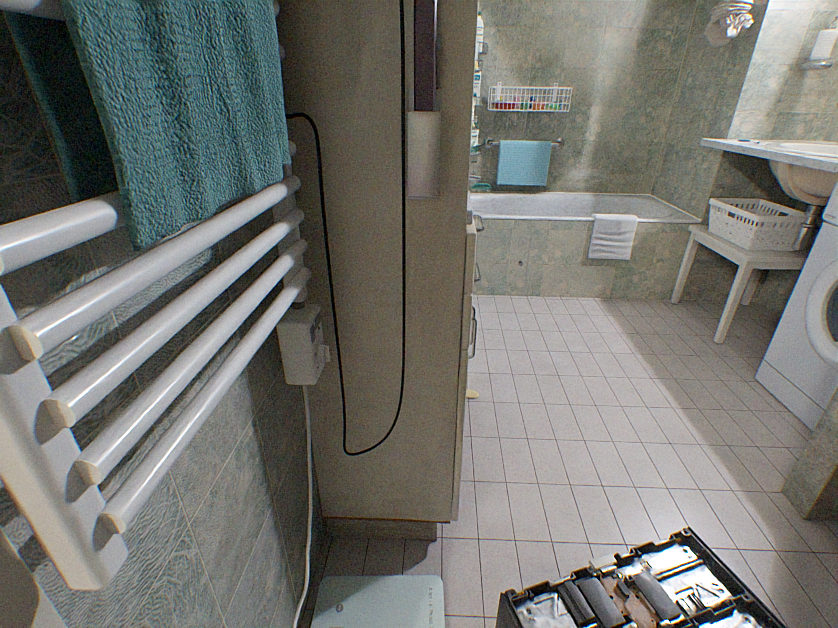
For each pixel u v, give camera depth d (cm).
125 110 27.2
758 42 198.7
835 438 116.1
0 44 28.7
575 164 289.3
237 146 40.8
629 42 256.9
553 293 259.5
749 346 211.9
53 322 23.8
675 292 250.3
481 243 246.8
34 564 32.2
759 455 147.4
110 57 25.8
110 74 25.9
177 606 50.4
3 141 29.0
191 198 34.8
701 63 241.1
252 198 49.7
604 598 90.3
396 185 74.3
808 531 121.8
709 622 87.6
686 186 252.6
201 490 54.9
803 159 158.9
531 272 253.8
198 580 54.8
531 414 164.6
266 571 77.2
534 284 257.2
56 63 26.3
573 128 279.3
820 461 120.4
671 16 250.4
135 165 28.3
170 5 30.0
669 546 102.2
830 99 208.1
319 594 102.5
